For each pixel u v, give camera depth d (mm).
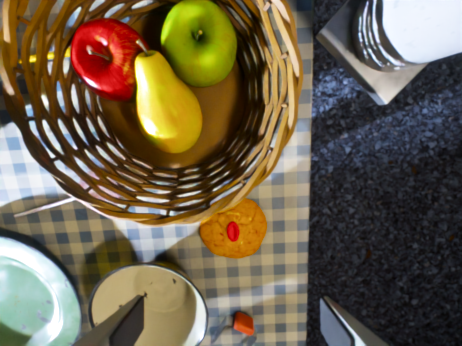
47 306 341
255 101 259
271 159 214
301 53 270
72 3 214
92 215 316
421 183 1073
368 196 1090
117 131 284
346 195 1090
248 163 234
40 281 332
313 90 999
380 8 201
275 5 190
